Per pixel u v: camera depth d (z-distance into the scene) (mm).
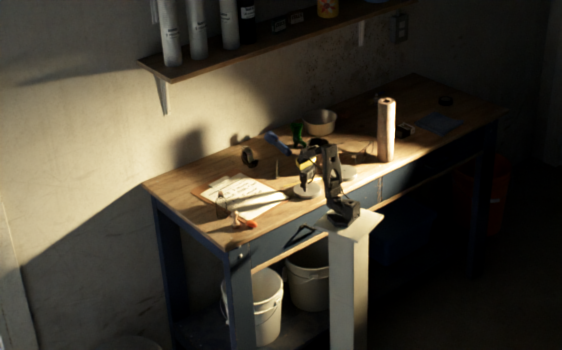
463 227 4004
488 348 3288
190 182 2893
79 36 2547
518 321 3427
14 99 2480
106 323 3046
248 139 3175
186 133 2969
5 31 2384
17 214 2630
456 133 3142
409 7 3530
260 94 3140
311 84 3304
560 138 4488
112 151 2784
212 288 3355
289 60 3175
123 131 2784
